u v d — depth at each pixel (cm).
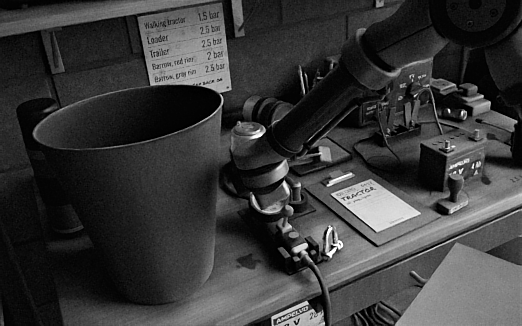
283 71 141.2
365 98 52.8
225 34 128.3
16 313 130.8
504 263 82.0
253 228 95.3
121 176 67.6
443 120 131.4
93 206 70.7
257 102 128.5
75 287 86.4
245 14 129.1
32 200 123.8
